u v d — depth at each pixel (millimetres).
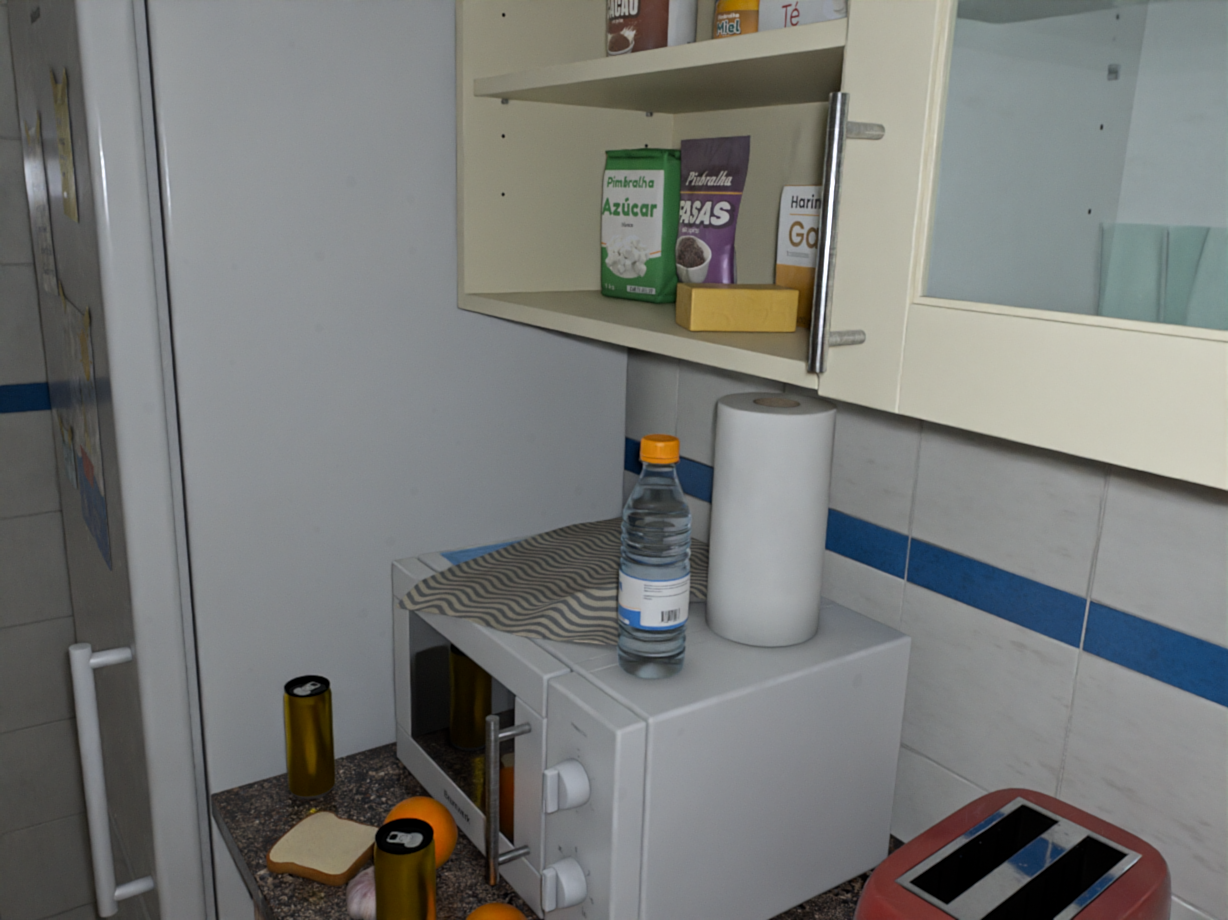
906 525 1090
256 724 1220
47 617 1873
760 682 904
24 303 1741
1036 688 981
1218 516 824
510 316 1099
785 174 1141
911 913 733
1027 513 967
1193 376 501
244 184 1076
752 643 976
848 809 1014
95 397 1144
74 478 1395
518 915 958
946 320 616
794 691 927
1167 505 857
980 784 1049
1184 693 864
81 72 980
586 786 861
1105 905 748
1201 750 857
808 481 941
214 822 1218
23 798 1920
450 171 1202
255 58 1055
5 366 1746
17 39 1357
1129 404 529
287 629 1215
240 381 1119
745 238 1206
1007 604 997
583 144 1227
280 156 1090
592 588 1038
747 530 953
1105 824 847
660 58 859
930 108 610
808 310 934
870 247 657
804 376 747
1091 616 926
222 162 1059
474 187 1160
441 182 1198
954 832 830
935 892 799
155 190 1041
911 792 1128
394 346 1211
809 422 925
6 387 1754
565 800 856
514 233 1202
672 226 1109
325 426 1185
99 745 1159
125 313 1040
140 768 1206
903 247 635
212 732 1191
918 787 1118
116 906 1212
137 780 1240
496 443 1319
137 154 1014
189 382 1090
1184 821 877
